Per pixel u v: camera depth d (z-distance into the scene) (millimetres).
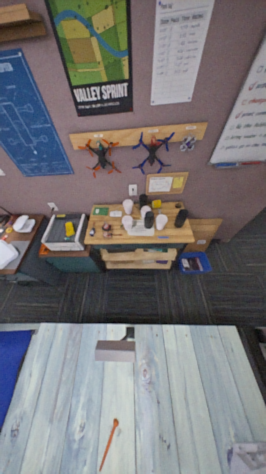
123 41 578
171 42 576
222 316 1444
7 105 766
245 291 1561
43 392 715
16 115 802
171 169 1052
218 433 596
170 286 1662
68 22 545
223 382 682
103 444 605
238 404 638
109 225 1154
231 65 623
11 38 574
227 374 696
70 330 864
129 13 525
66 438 623
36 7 522
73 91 710
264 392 654
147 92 705
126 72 650
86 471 570
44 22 548
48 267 1610
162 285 1677
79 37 573
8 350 710
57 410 675
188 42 575
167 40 572
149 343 794
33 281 1481
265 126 800
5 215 1515
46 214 1556
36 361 790
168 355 757
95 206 1369
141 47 590
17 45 597
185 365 728
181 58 609
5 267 1184
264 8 509
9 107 773
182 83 673
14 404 699
